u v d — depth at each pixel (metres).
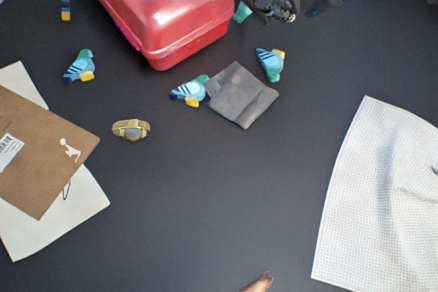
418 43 1.129
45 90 1.110
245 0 0.821
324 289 0.885
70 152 1.028
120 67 1.131
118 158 1.023
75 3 1.228
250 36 1.158
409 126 1.016
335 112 1.054
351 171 0.986
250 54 1.134
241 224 0.947
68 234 0.952
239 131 1.042
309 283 0.891
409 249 0.907
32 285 0.909
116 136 1.048
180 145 1.032
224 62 1.126
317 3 0.731
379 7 1.183
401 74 1.092
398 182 0.962
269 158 1.010
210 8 1.014
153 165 1.013
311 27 1.163
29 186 0.997
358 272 0.894
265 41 1.150
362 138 1.019
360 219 0.940
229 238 0.936
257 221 0.949
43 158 1.025
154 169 1.009
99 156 1.027
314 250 0.919
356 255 0.908
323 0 0.714
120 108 1.080
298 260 0.911
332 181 0.978
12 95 1.102
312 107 1.062
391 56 1.116
